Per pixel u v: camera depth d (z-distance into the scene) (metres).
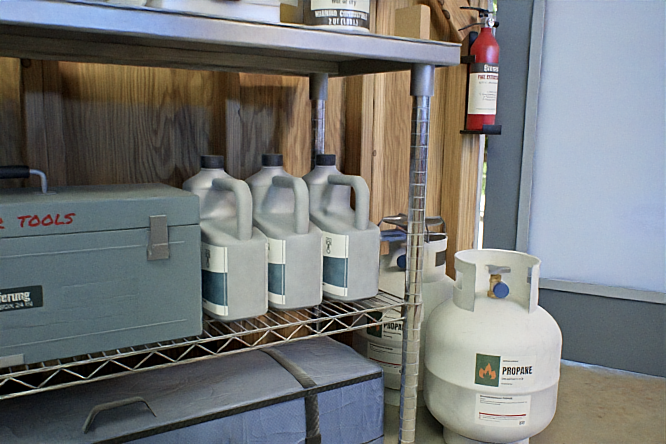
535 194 1.954
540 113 1.912
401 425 1.322
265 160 1.265
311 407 1.245
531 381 1.306
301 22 1.242
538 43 1.864
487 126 1.833
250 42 0.952
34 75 1.257
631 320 1.866
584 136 1.865
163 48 1.293
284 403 1.217
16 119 1.331
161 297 1.009
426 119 1.207
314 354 1.391
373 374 1.326
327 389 1.265
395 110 1.880
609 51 1.802
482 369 1.303
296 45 0.995
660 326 1.832
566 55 1.855
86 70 1.391
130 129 1.463
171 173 1.534
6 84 1.310
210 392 1.193
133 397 1.088
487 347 1.296
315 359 1.367
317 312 1.624
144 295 0.994
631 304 1.859
